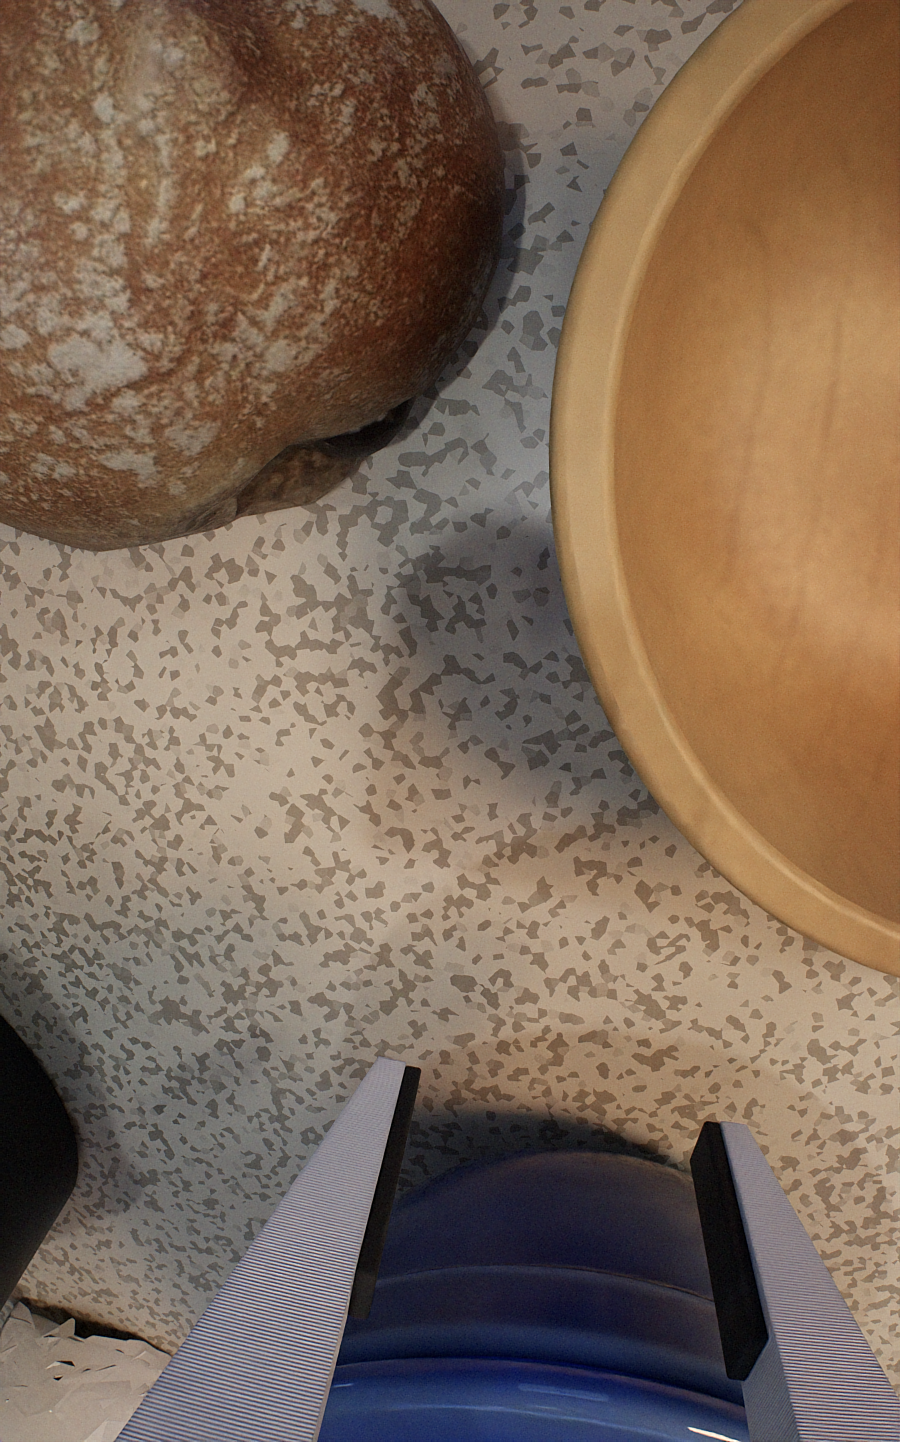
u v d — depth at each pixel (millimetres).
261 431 113
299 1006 189
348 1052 190
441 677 160
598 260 72
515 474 146
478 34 124
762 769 108
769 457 124
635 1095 181
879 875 99
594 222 72
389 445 148
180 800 178
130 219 88
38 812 186
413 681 161
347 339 105
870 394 121
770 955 165
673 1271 136
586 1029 177
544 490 146
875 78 84
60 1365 231
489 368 141
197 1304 232
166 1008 196
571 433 77
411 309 108
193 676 169
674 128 68
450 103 101
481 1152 193
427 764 165
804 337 118
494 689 159
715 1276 88
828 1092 172
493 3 122
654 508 115
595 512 79
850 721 128
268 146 88
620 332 74
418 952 179
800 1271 83
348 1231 79
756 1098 176
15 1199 186
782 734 120
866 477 125
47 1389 227
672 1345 119
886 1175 176
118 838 184
